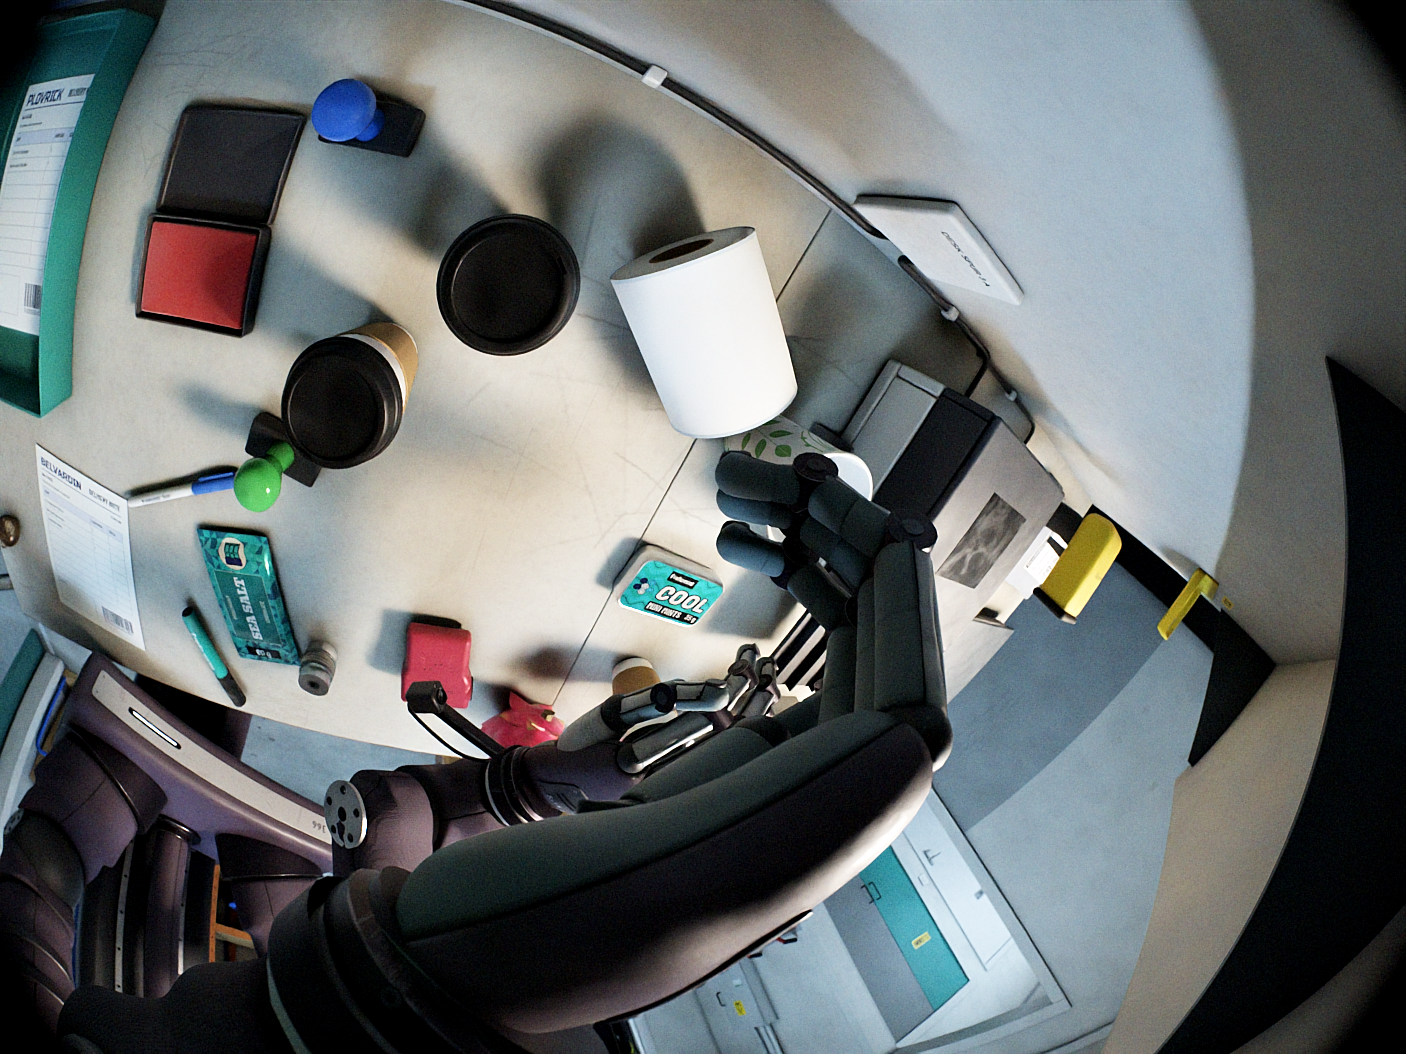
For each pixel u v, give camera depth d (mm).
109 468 184
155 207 119
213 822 304
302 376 163
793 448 301
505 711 435
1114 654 1331
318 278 213
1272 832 92
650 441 363
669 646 501
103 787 161
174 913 191
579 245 267
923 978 1882
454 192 221
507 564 380
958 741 1782
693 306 231
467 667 392
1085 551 398
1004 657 1732
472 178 220
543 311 190
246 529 273
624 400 337
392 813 224
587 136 228
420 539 339
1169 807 934
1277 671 299
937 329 388
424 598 369
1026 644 1664
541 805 277
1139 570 1283
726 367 255
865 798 66
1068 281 174
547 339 205
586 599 428
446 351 274
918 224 217
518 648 435
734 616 508
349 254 215
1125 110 60
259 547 279
